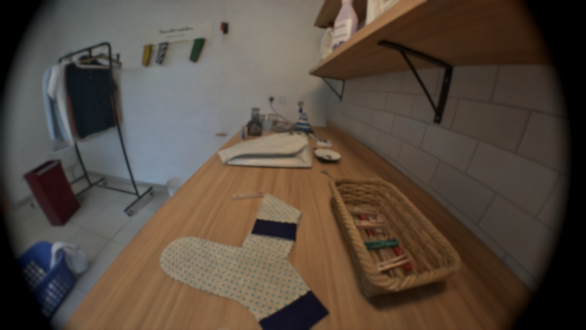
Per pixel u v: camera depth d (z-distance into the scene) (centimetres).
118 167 157.8
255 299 16.8
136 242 20.9
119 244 92.0
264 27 109.9
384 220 32.0
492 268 13.8
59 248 49.8
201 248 22.9
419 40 20.4
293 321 14.6
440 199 29.4
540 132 10.2
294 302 16.9
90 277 61.1
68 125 78.2
